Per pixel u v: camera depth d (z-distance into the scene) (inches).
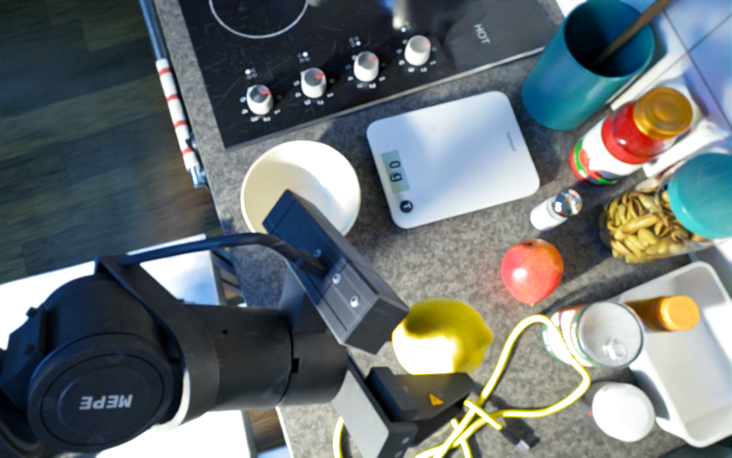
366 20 28.90
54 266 60.76
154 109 65.98
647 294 25.46
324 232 10.45
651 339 24.92
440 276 25.62
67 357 7.84
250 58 28.18
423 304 13.77
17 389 8.05
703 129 22.84
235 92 27.66
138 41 68.37
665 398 22.12
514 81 28.38
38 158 64.06
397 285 25.47
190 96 27.82
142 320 9.25
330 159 24.93
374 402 10.46
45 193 62.96
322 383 10.97
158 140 64.93
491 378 24.29
